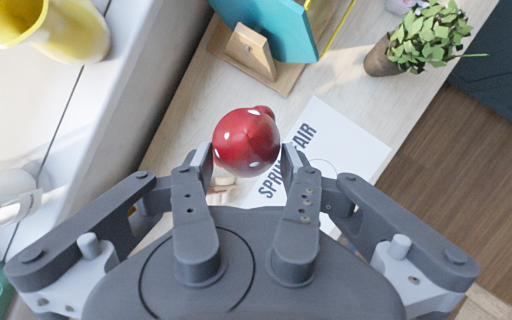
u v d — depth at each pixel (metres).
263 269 0.063
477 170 1.221
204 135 0.485
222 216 0.082
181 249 0.058
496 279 1.328
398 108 0.472
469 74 0.930
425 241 0.071
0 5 0.179
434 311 0.069
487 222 1.270
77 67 0.248
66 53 0.202
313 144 0.485
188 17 0.404
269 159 0.131
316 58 0.322
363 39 0.451
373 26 0.447
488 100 1.002
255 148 0.115
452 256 0.064
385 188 1.242
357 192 0.096
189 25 0.423
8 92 0.253
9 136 0.261
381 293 0.057
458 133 1.189
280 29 0.297
